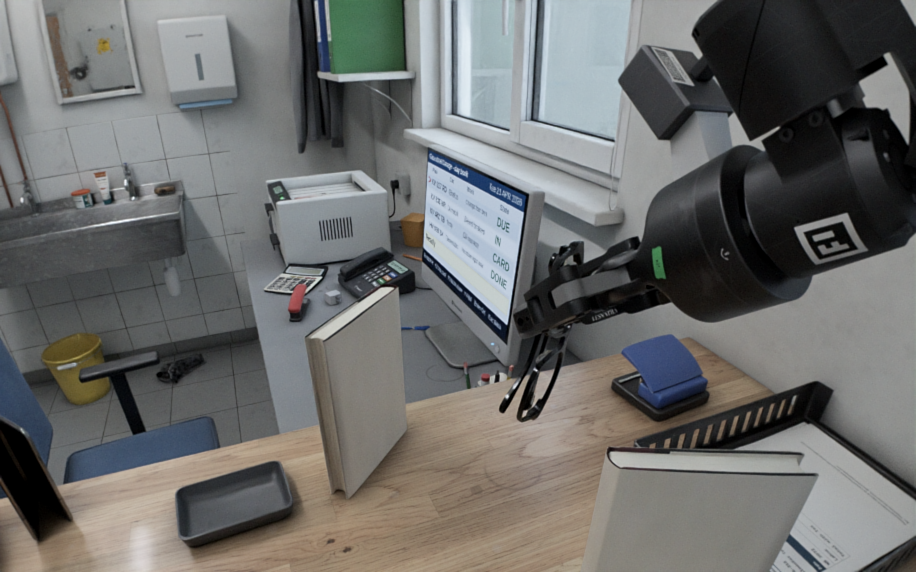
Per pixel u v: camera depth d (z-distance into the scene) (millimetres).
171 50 2065
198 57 2118
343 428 591
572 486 656
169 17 2096
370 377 620
